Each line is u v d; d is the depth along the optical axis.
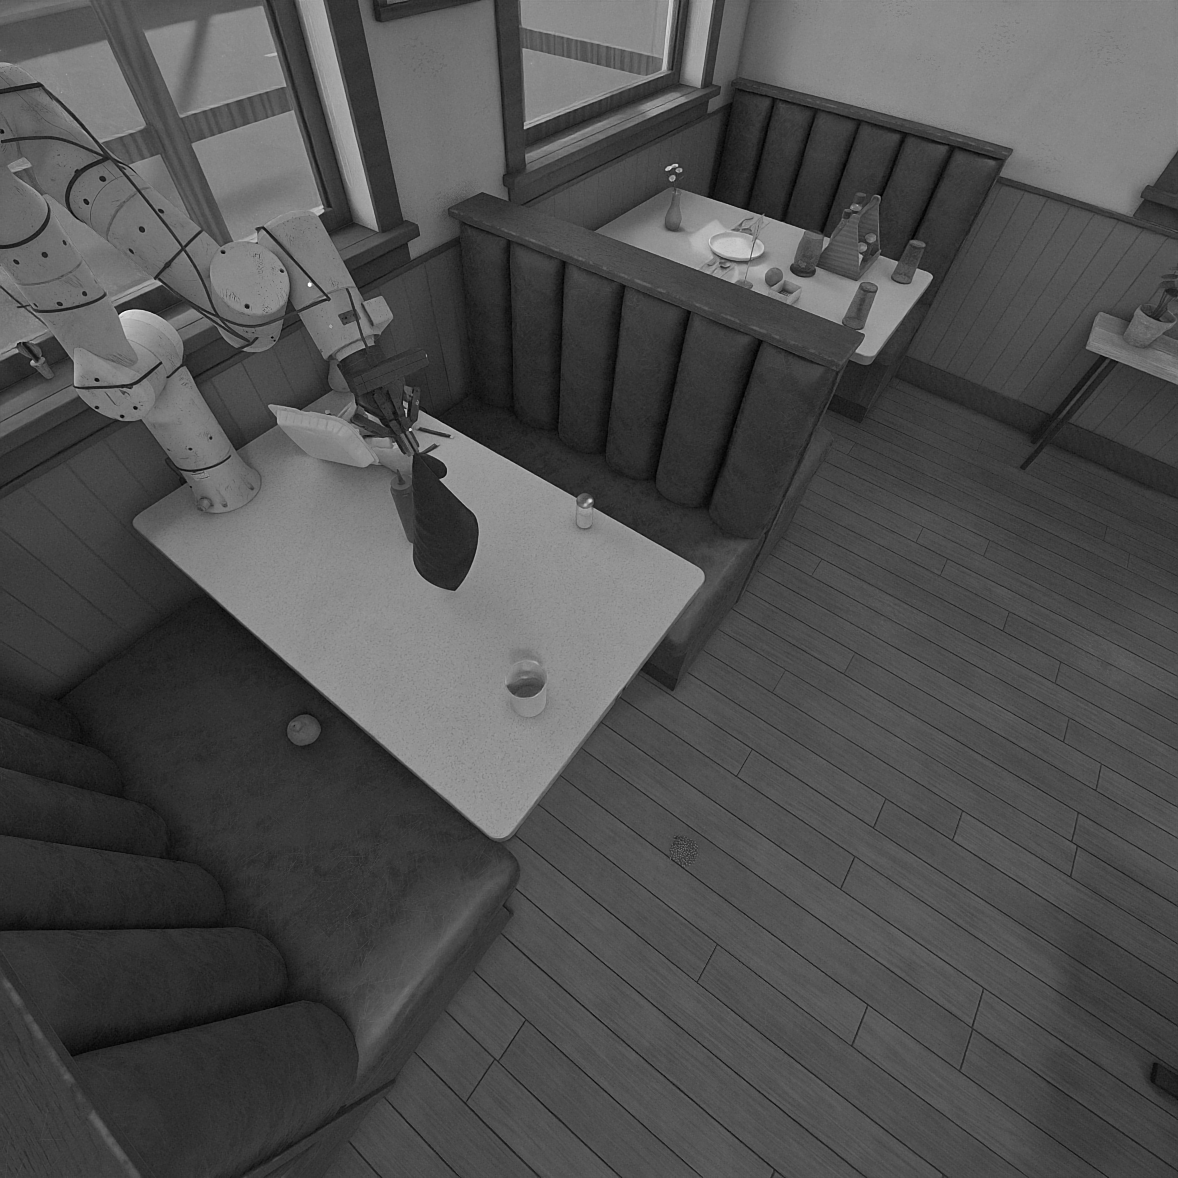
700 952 1.492
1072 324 2.354
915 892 1.584
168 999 0.750
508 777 1.001
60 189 0.740
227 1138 0.628
